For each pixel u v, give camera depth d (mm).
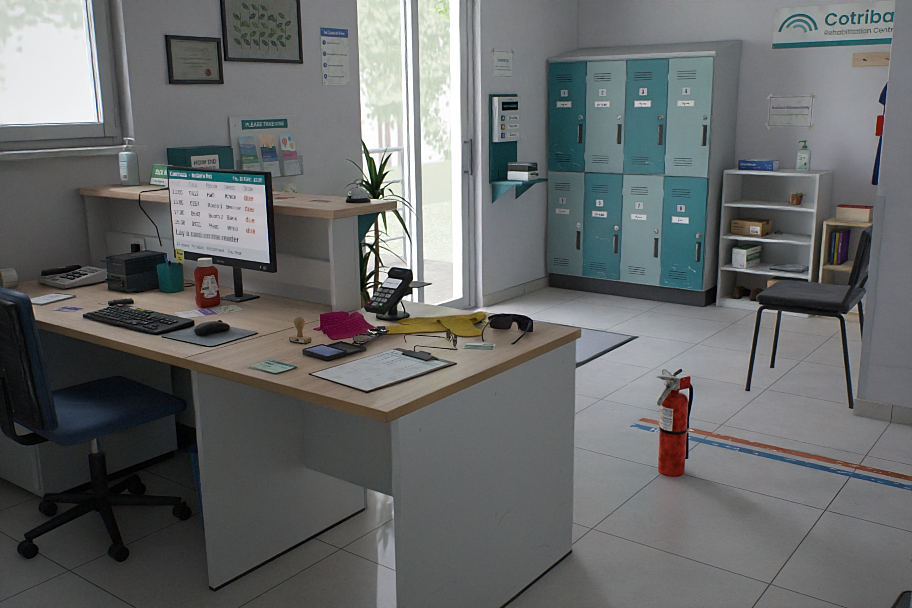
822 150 5858
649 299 6350
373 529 3012
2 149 3506
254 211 2923
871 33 5547
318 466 2843
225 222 3025
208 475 2565
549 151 6562
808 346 5132
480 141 5941
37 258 3589
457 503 2277
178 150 3955
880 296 3866
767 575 2690
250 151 4354
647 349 5115
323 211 2836
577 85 6321
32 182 3533
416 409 2086
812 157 5904
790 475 3395
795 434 3805
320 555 2844
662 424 3380
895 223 3774
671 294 6239
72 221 3689
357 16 4864
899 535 2923
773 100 5985
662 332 5479
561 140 6483
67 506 3215
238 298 3137
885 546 2853
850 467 3460
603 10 6603
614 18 6563
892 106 3697
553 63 6403
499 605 2515
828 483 3321
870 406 3970
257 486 2724
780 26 5866
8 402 2710
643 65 5994
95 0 3713
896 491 3247
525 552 2597
